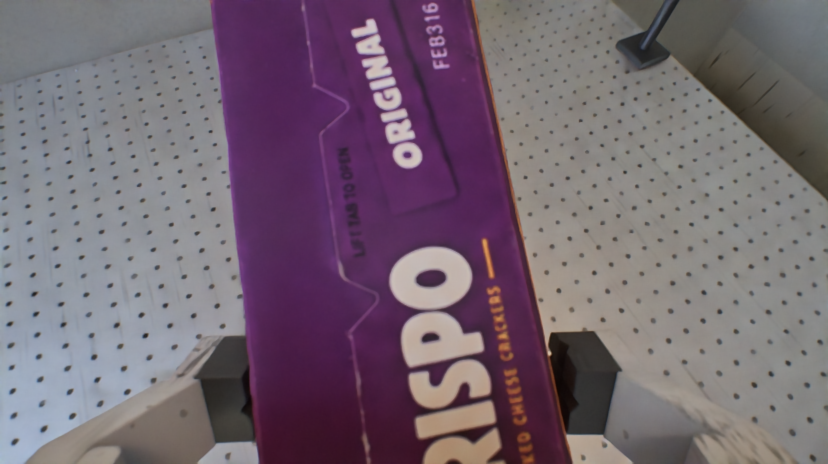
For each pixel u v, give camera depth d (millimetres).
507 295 86
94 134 553
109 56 621
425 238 87
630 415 84
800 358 440
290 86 92
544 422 82
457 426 81
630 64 641
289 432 79
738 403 417
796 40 1389
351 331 83
